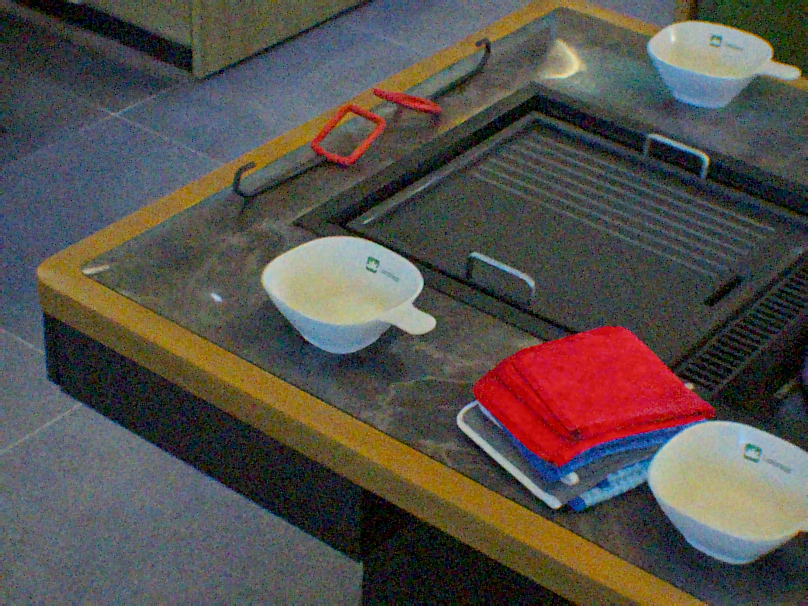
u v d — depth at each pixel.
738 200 1.690
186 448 1.496
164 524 2.388
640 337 1.503
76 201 3.064
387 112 1.784
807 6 2.542
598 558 1.249
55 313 1.513
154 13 3.438
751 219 1.672
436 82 1.843
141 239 1.568
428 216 1.650
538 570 1.264
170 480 2.464
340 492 1.390
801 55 2.583
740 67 1.855
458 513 1.293
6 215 3.017
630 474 1.316
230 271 1.532
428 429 1.362
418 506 1.318
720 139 1.768
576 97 1.829
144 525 2.384
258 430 1.423
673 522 1.246
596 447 1.301
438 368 1.428
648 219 1.663
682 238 1.636
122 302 1.485
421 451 1.340
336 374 1.416
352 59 3.562
